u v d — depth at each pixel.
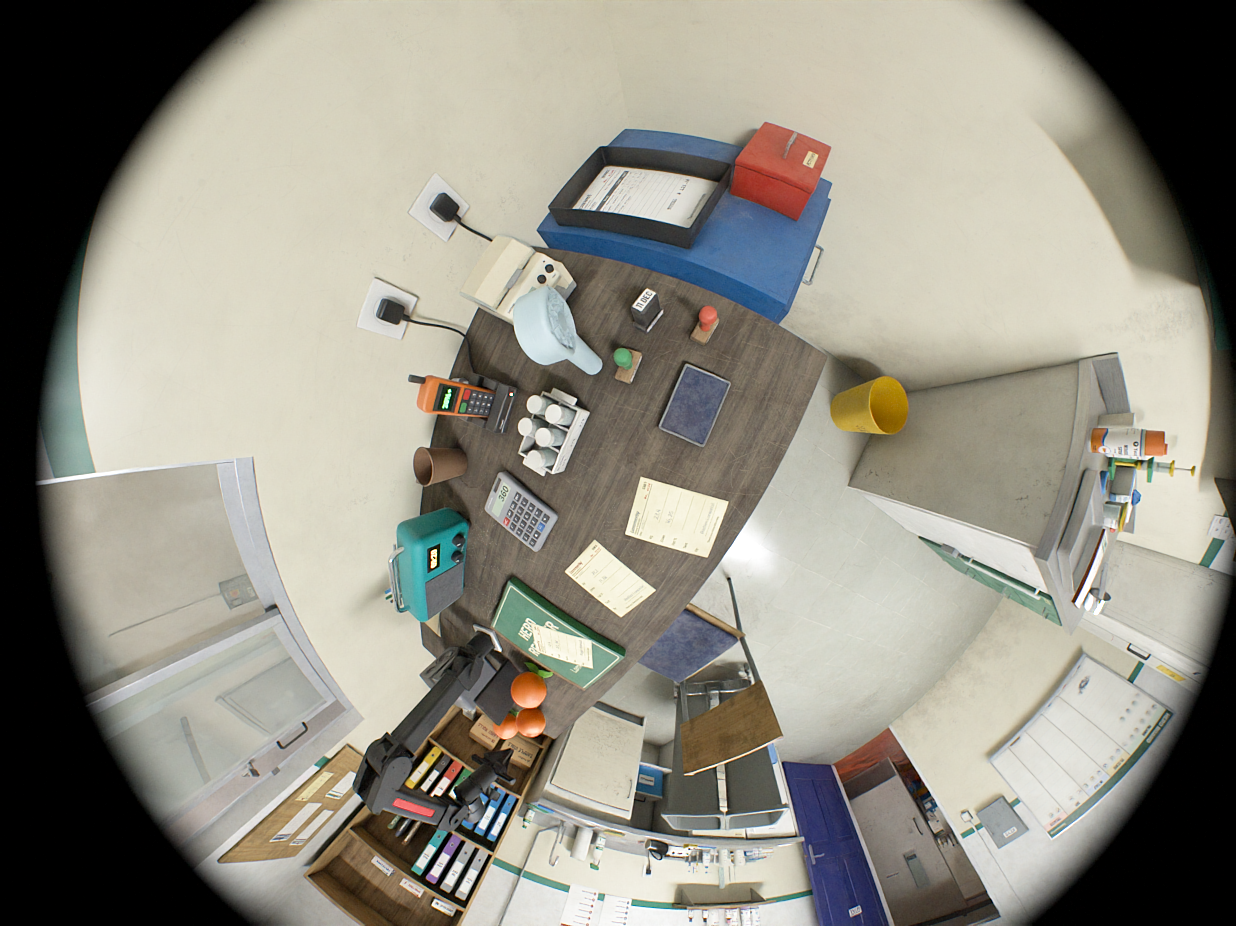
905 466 0.641
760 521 1.066
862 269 0.420
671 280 0.320
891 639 0.980
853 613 1.022
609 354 0.351
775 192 0.246
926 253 0.237
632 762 0.959
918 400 0.641
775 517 1.052
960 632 0.831
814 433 0.974
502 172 0.214
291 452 0.151
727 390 0.319
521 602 0.416
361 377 0.231
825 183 0.246
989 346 0.257
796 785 0.975
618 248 0.371
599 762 0.901
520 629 0.431
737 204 0.298
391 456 0.348
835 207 0.305
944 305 0.303
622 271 0.329
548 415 0.299
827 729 1.145
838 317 0.670
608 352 0.351
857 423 0.766
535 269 0.273
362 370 0.228
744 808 0.362
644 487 0.366
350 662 0.282
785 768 1.170
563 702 0.485
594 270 0.336
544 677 0.470
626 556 0.387
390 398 0.301
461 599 0.487
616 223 0.318
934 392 0.557
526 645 0.437
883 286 0.416
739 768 0.542
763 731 0.360
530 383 0.378
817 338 0.873
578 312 0.350
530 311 0.172
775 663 1.142
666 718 1.347
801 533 1.037
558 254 0.341
